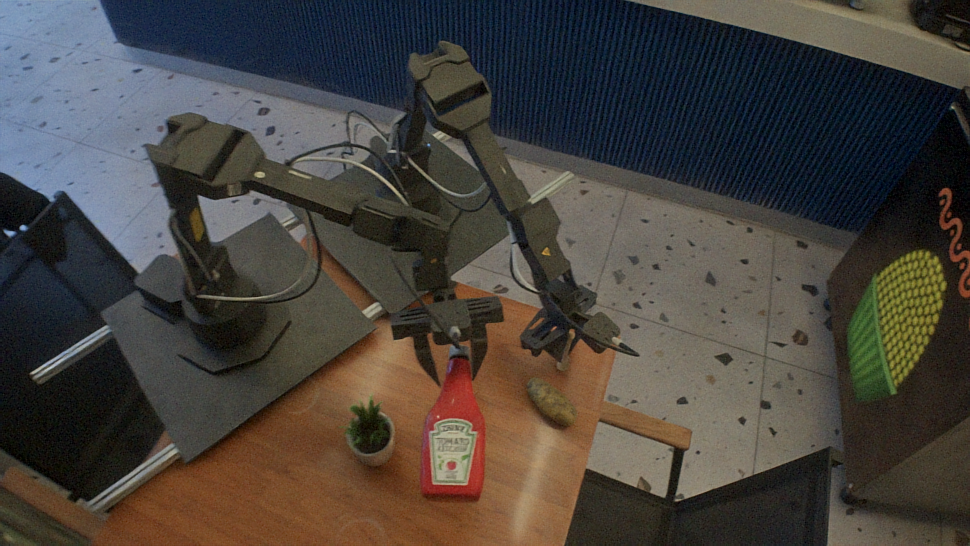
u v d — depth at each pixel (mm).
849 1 1603
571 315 895
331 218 724
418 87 827
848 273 1822
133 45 2788
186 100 2689
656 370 1871
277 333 1026
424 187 1152
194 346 1005
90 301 1224
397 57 2287
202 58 2685
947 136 1383
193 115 720
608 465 1679
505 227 1201
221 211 2257
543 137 2325
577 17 1897
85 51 2968
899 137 1784
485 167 841
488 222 1209
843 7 1577
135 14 2612
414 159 1097
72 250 1173
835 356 1795
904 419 1346
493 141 852
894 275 1536
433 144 1355
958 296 1233
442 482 714
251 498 884
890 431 1394
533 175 2413
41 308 1124
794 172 2026
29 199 1446
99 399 1262
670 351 1915
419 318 763
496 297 797
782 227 2249
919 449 1261
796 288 2083
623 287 2070
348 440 879
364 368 1027
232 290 991
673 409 1789
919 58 1539
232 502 879
